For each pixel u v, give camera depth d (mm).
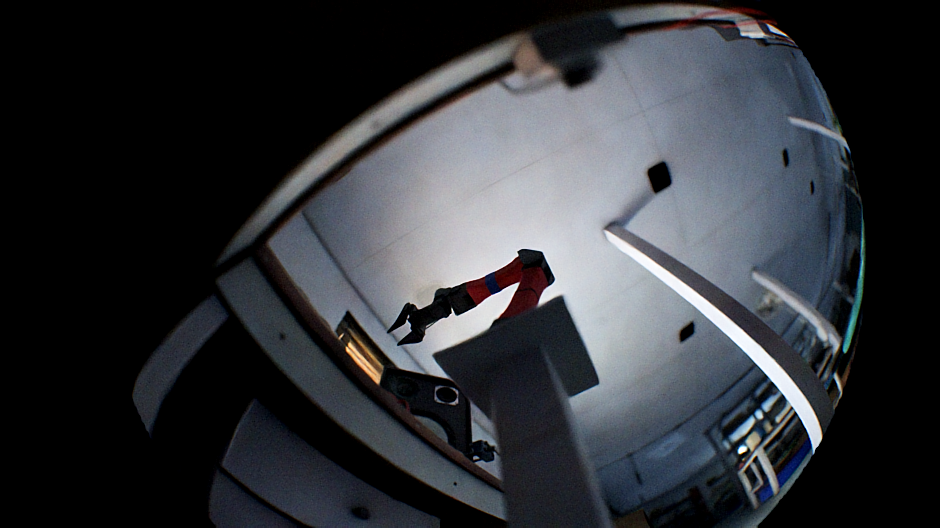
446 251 1957
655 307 2267
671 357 2537
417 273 2000
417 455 464
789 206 2006
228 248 248
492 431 2696
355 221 1834
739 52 1357
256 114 273
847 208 2029
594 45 206
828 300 3107
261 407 315
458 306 879
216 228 324
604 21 197
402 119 305
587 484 229
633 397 2704
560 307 449
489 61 246
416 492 616
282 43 237
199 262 339
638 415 2865
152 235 296
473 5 253
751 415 2906
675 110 1658
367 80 282
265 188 227
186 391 478
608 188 1866
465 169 1769
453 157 1736
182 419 381
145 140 195
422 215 1857
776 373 516
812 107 1364
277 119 283
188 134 250
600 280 2121
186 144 257
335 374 408
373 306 2072
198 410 492
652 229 1998
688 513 3803
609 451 3137
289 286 392
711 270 2189
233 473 179
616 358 2440
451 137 1689
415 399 1141
